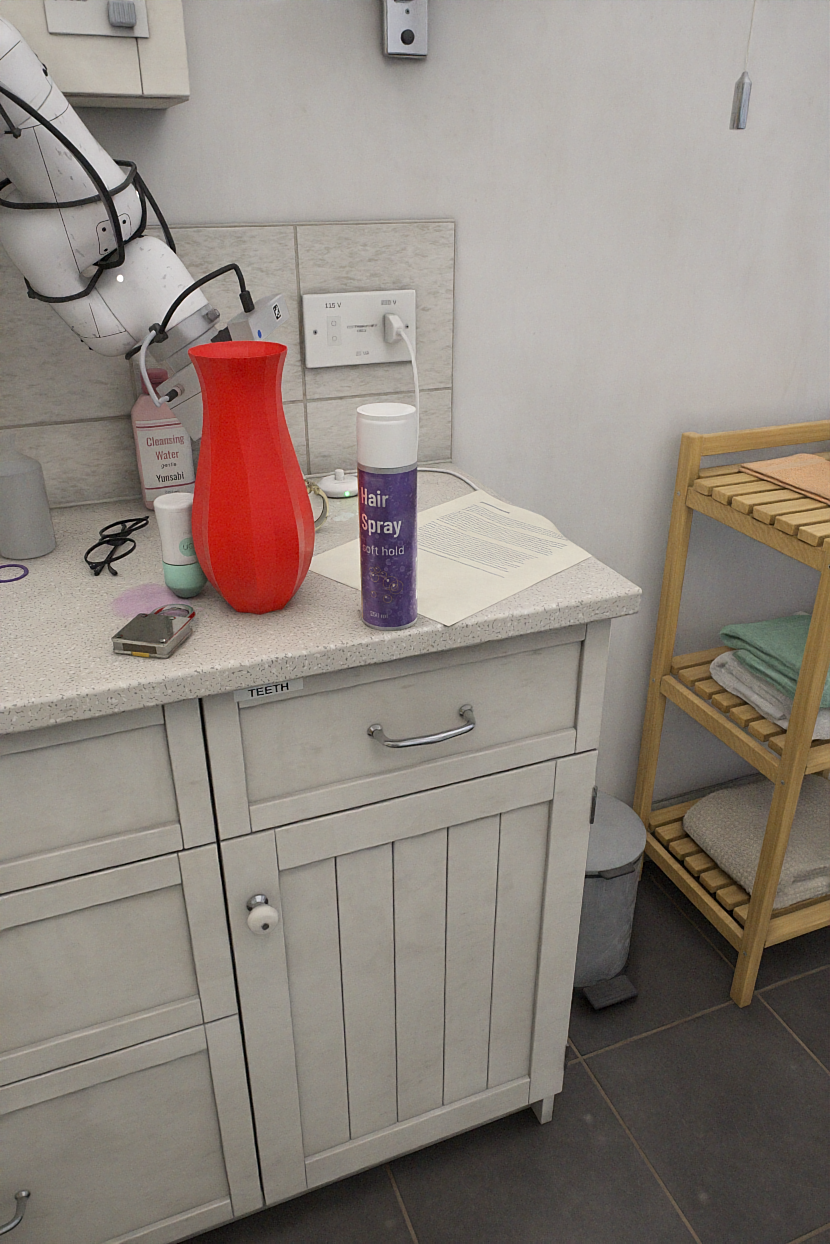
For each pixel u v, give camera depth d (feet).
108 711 2.375
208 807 2.724
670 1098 4.363
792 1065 4.523
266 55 3.233
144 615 2.599
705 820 5.248
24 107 2.270
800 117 4.113
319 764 2.839
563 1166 4.066
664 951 5.183
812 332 4.645
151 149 3.223
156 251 2.825
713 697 4.710
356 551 3.166
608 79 3.719
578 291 4.065
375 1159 3.769
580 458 4.441
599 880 4.529
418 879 3.211
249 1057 3.237
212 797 2.793
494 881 3.362
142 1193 3.361
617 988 4.795
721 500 4.280
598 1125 4.240
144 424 3.387
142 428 3.392
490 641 2.751
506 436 4.238
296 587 2.763
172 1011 3.012
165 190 3.293
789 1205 3.912
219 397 2.421
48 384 3.393
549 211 3.860
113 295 2.827
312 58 3.291
